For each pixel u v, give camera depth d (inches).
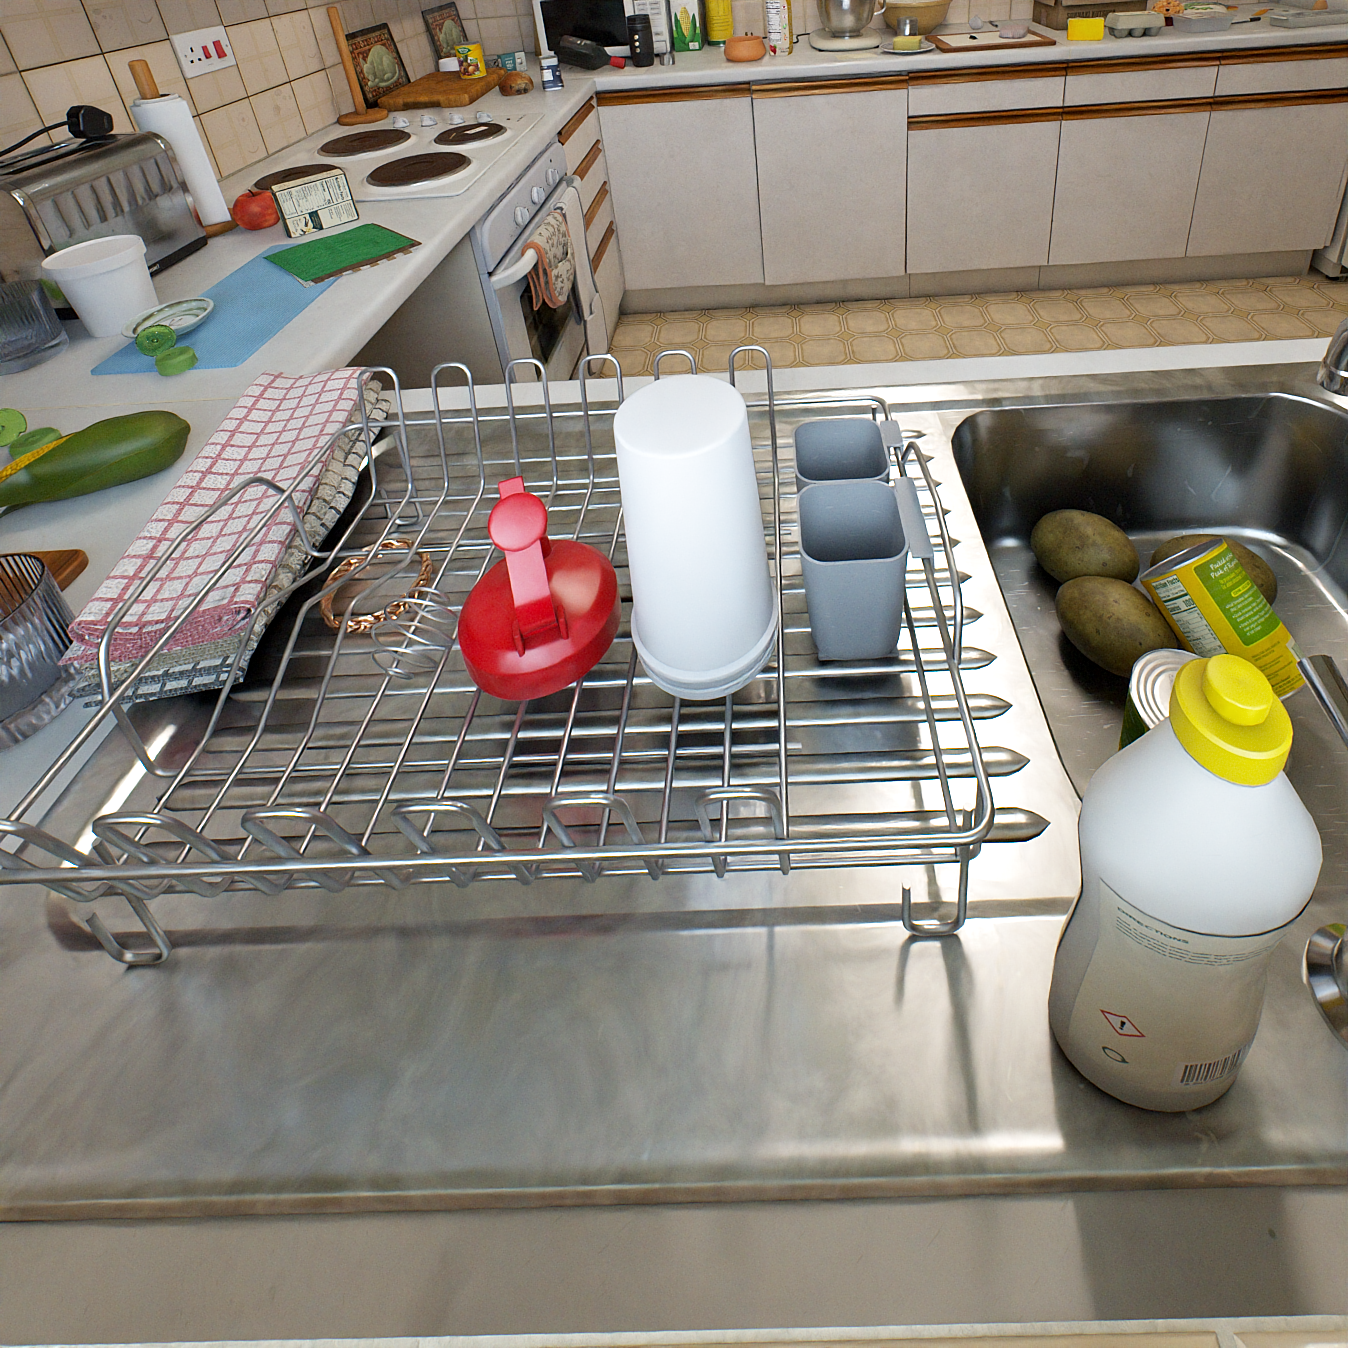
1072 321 96.63
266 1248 10.80
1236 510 28.87
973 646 18.87
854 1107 11.60
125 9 52.60
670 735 15.61
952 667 14.32
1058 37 93.98
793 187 95.13
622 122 92.28
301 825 16.09
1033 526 29.16
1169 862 9.20
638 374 92.11
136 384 32.75
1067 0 96.20
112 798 16.71
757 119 91.44
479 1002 13.04
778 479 22.68
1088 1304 9.90
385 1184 11.17
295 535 21.76
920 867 14.64
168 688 18.78
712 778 16.31
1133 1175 10.78
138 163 42.39
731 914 14.13
